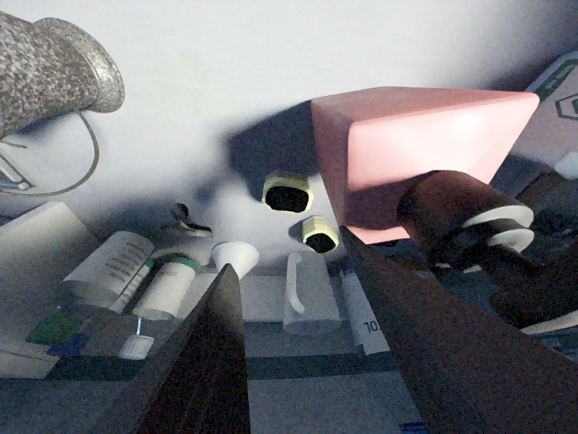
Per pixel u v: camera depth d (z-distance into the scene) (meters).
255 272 0.357
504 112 0.056
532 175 0.246
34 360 0.193
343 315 0.318
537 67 0.146
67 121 0.157
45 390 0.208
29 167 0.184
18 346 0.179
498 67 0.145
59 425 0.188
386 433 0.223
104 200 0.220
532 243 0.310
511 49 0.137
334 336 0.316
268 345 0.291
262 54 0.135
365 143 0.061
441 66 0.144
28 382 0.210
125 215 0.239
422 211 0.059
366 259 0.059
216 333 0.065
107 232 0.261
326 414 0.232
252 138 0.180
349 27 0.127
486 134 0.059
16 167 0.180
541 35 0.131
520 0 0.118
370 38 0.131
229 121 0.167
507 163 0.213
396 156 0.063
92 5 0.110
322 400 0.244
